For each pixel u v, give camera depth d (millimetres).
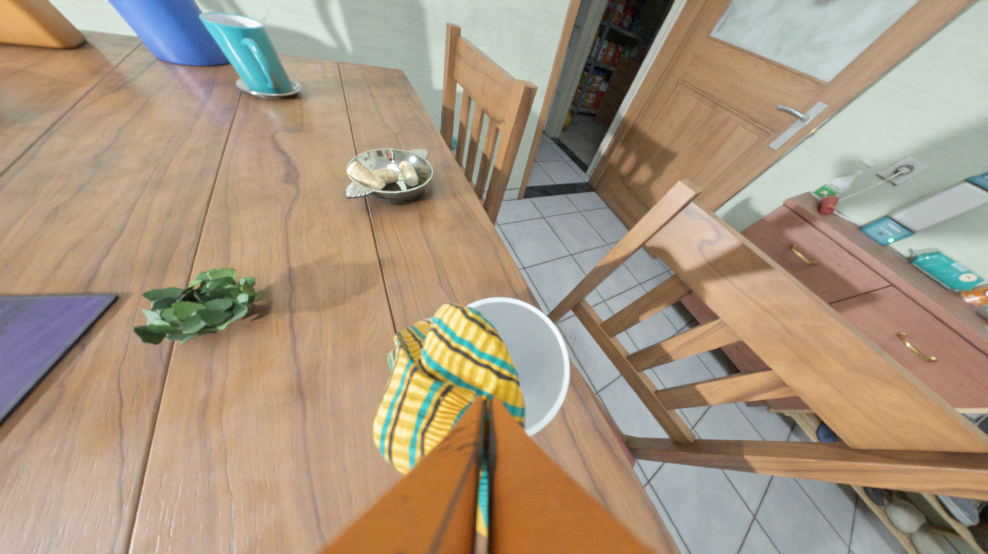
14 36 303
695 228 281
